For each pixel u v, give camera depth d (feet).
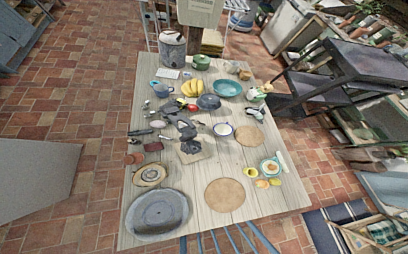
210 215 1.643
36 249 2.710
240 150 2.159
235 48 7.933
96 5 7.191
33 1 5.117
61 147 3.096
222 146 2.128
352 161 5.532
